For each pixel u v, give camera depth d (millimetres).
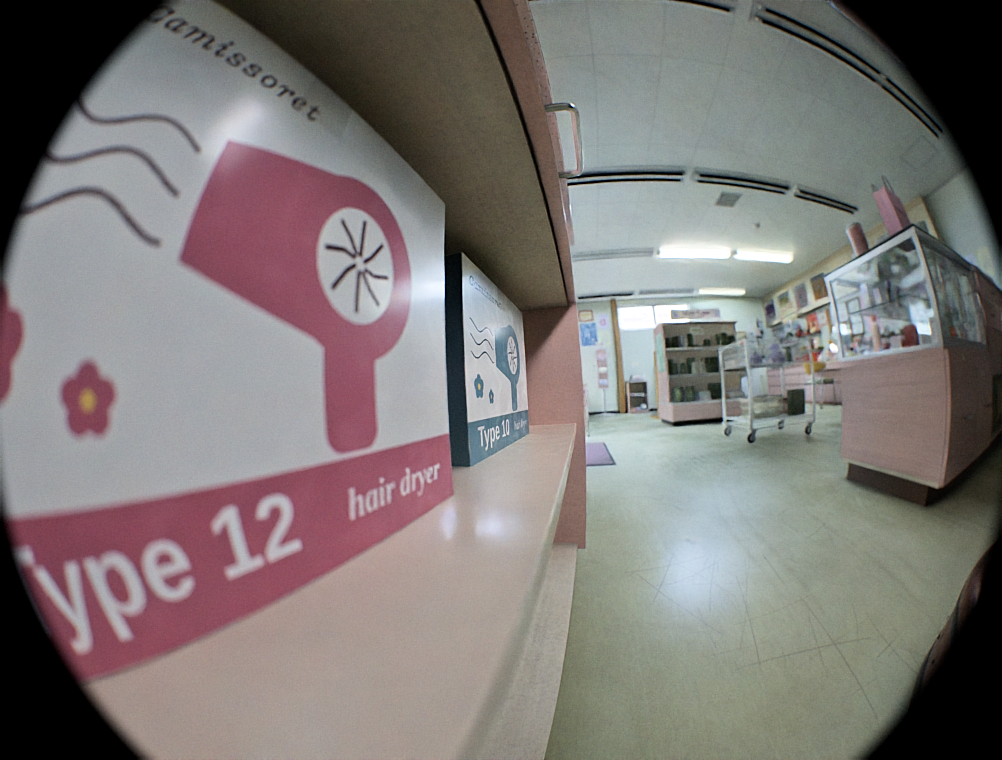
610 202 2644
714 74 800
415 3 52
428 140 170
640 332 5918
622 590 536
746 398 1883
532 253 387
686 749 119
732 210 2346
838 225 1728
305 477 84
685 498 1011
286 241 76
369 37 68
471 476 240
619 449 2201
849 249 1965
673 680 252
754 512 726
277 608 58
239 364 63
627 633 395
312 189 83
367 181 113
